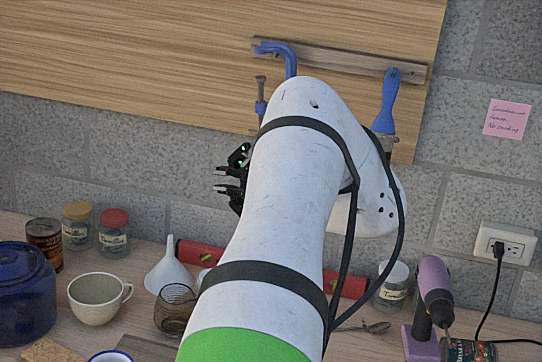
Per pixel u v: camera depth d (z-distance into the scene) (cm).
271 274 61.0
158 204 166.7
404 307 157.6
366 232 87.6
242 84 144.2
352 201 79.8
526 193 144.2
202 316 59.8
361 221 86.2
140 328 143.9
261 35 138.4
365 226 86.7
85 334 140.9
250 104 145.8
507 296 156.4
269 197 70.0
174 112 150.8
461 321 155.1
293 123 76.1
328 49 134.6
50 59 151.8
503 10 128.9
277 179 71.4
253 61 141.3
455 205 149.1
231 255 64.9
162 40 143.7
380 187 85.0
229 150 155.5
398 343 146.9
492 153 141.9
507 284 155.0
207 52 142.7
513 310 157.7
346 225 87.3
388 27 132.0
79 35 147.5
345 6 132.1
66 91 154.5
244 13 137.2
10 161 170.8
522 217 146.8
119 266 161.5
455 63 135.3
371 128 135.7
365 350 144.1
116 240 160.8
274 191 70.4
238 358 55.1
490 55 133.1
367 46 134.6
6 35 151.5
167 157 160.0
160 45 144.4
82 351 136.7
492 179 144.7
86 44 148.1
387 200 86.0
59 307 147.3
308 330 59.6
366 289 156.3
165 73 147.0
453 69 135.9
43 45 150.6
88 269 159.5
